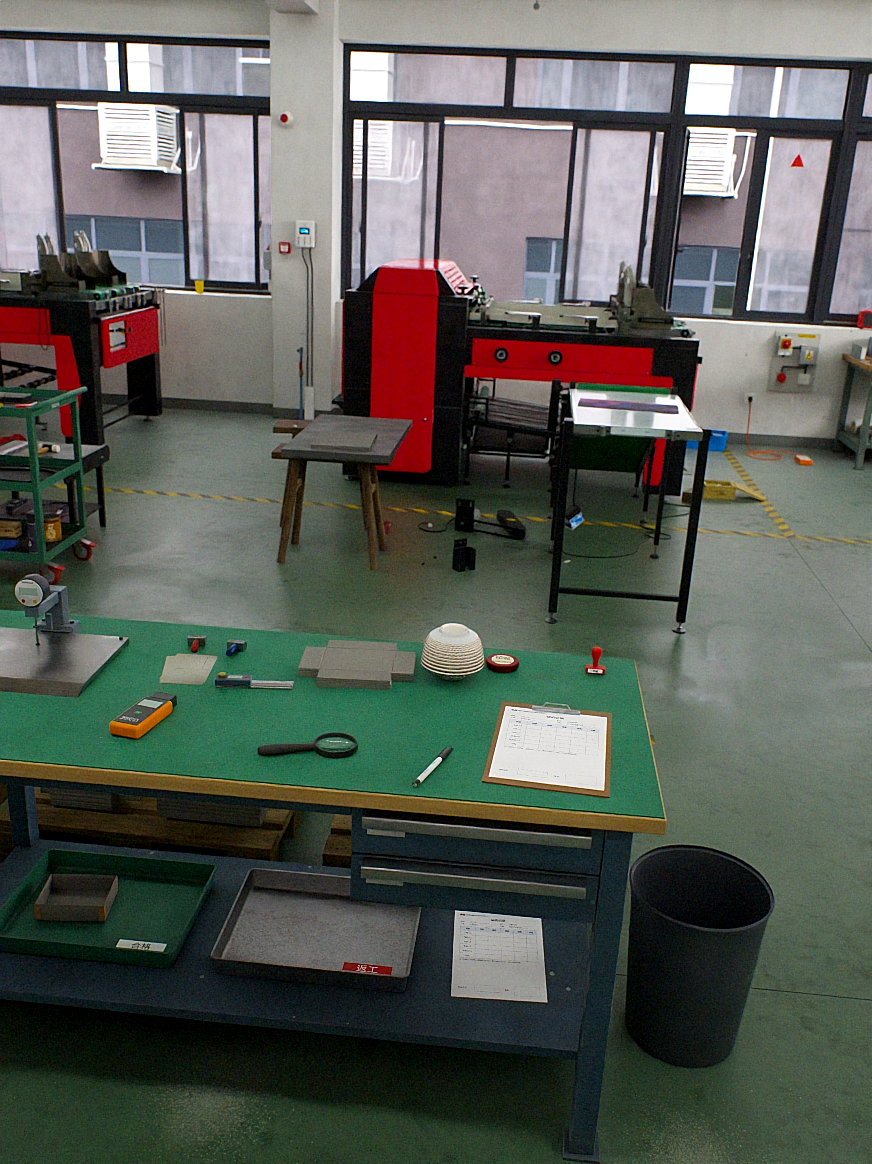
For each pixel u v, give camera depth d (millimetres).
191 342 9232
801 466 8350
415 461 7111
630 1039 2442
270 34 8201
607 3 8057
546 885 1885
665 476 5764
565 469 4658
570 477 7649
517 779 1916
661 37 8099
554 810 1836
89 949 2324
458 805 1849
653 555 5917
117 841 2922
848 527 6709
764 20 7995
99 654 2322
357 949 2414
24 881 2522
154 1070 2292
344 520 6348
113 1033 2388
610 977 1976
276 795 1878
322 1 8089
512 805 1844
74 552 5418
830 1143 2190
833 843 3258
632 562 5826
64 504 5931
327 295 8825
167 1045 2361
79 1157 2077
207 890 2559
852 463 8543
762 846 3224
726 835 3273
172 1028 2410
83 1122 2156
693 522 4684
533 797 1866
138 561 5468
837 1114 2262
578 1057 2074
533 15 8131
